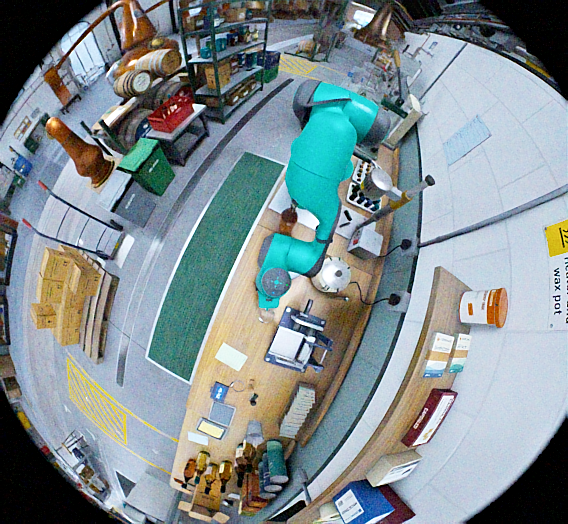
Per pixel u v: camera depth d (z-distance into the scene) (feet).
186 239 5.353
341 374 2.483
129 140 3.795
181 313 4.898
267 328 2.630
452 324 0.968
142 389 3.980
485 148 1.098
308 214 3.035
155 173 4.503
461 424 0.543
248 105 6.887
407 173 3.143
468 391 0.697
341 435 1.695
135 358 4.217
